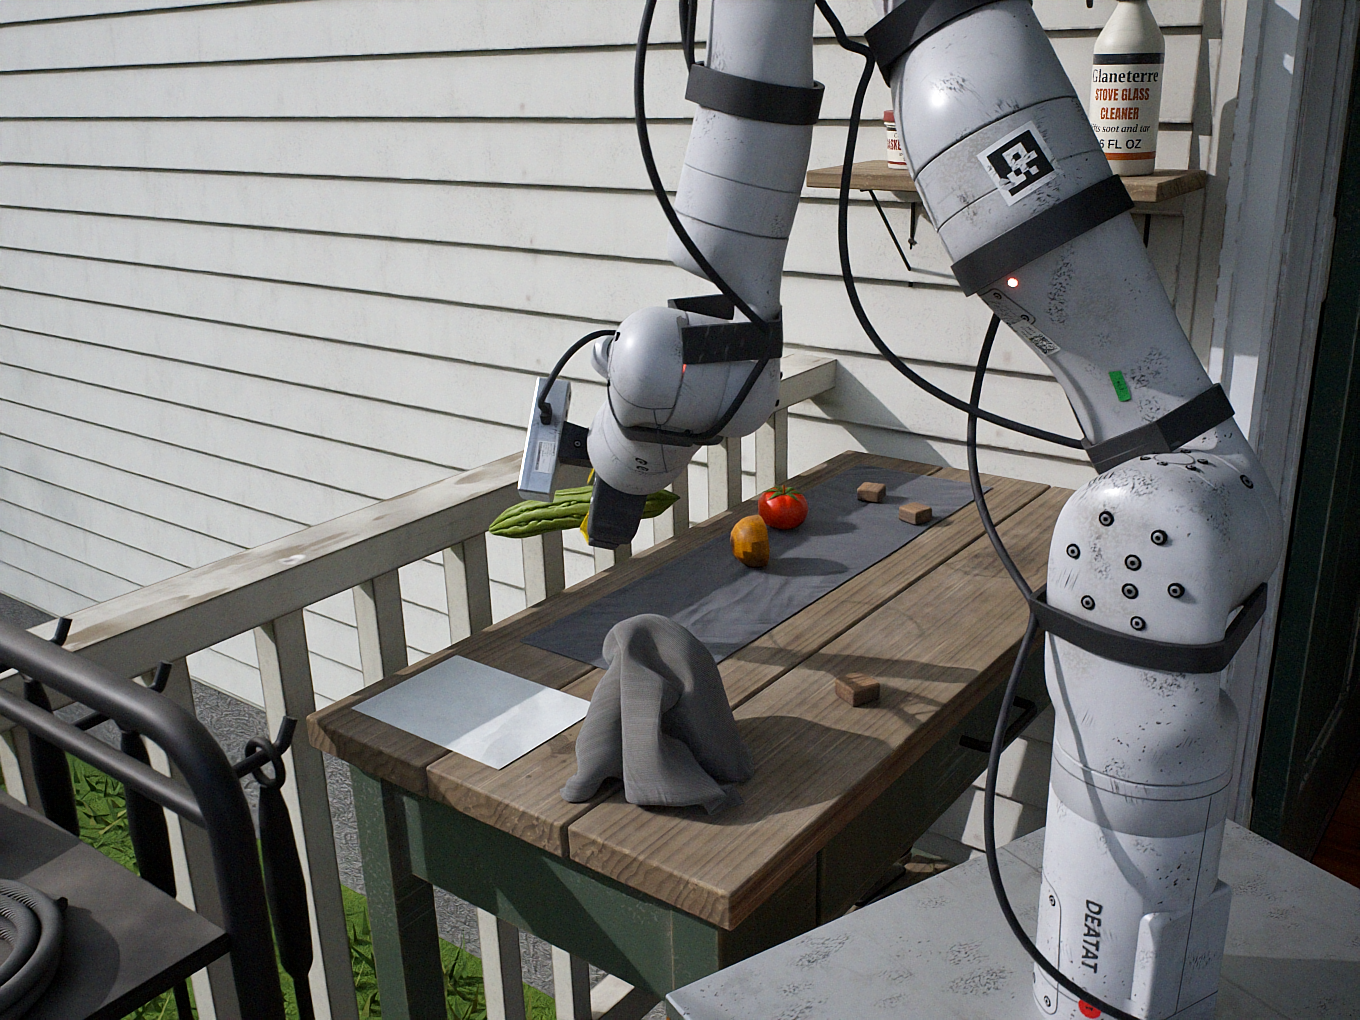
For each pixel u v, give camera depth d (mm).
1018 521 1501
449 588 1324
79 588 3401
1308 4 1310
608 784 984
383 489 2480
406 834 1119
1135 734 640
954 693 1107
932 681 1129
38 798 972
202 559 2971
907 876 1785
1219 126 1407
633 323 755
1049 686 678
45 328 3113
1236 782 1723
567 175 1977
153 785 657
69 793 847
